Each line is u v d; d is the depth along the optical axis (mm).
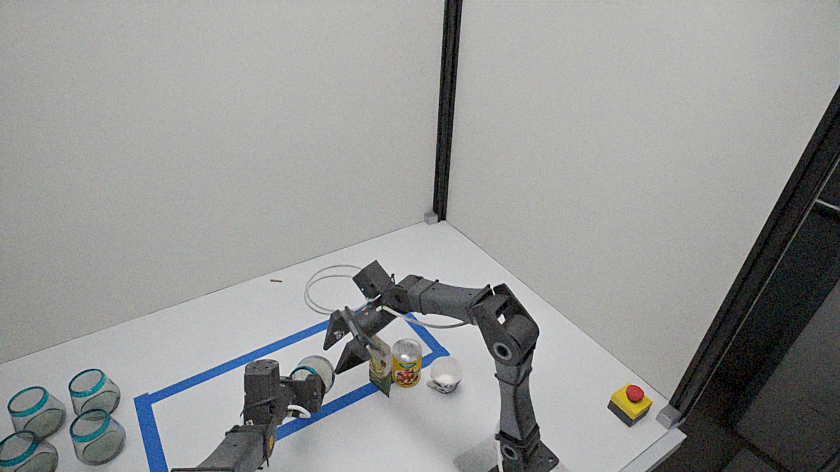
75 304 1293
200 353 1310
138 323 1393
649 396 1237
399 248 1725
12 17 943
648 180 1092
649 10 977
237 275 1530
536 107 1313
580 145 1225
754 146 889
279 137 1374
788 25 793
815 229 1780
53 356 1287
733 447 2008
